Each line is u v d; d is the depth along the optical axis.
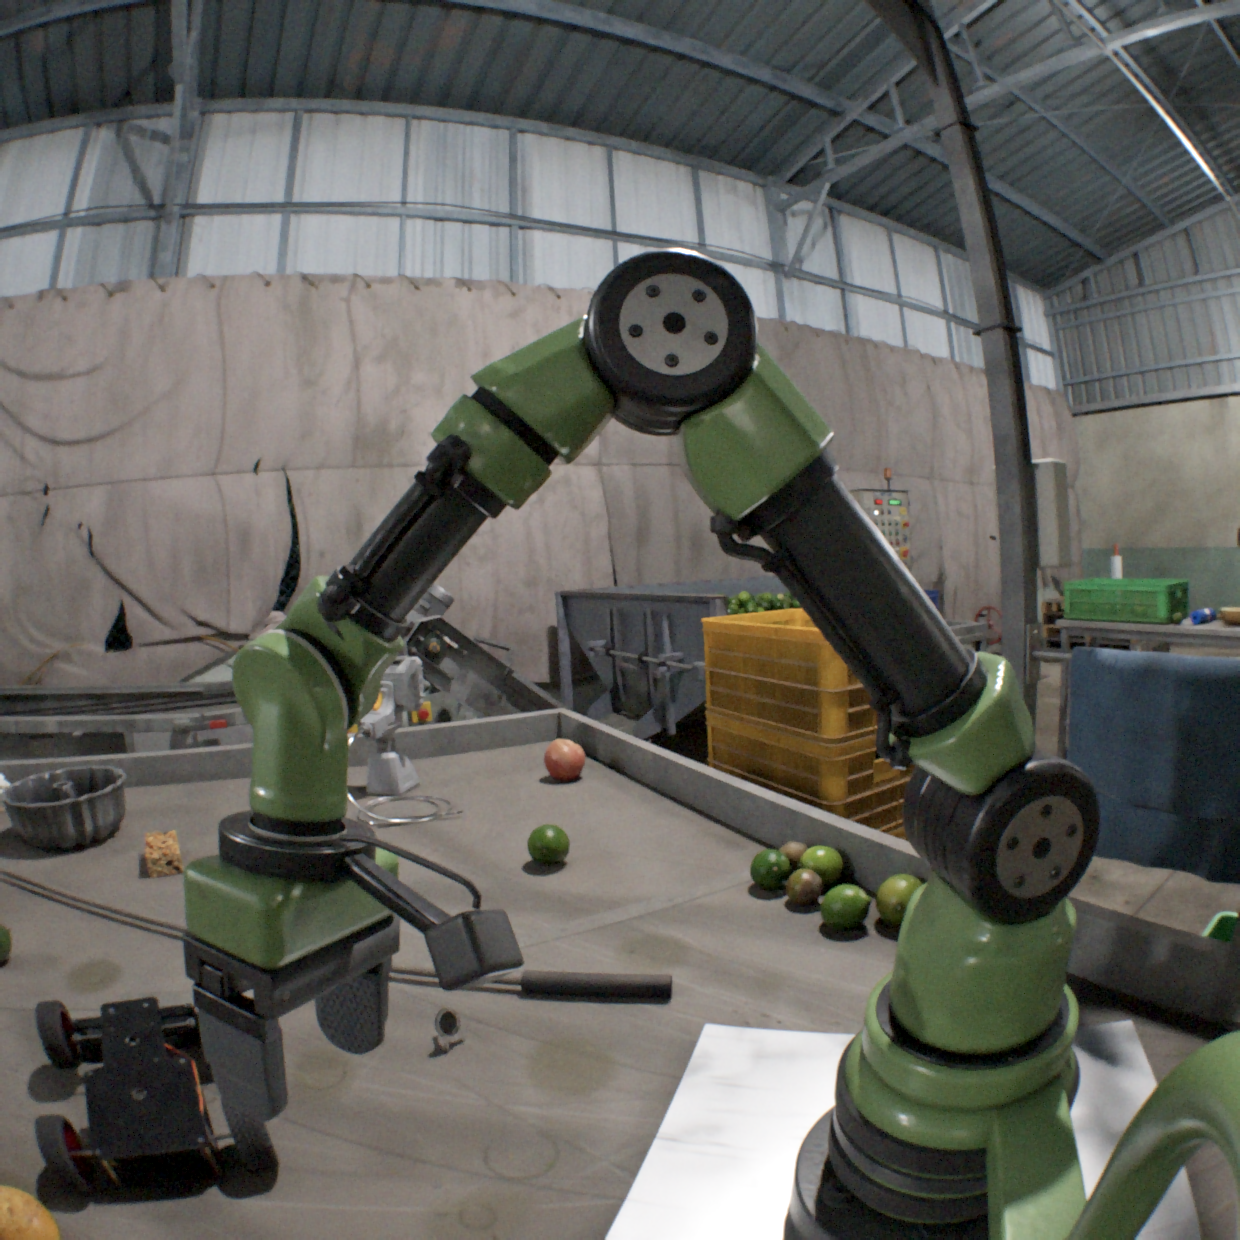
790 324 5.168
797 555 0.272
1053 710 4.252
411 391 3.844
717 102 4.296
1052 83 3.803
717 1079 0.480
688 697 2.899
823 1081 0.460
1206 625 2.507
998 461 0.650
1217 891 1.620
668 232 4.793
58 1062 0.371
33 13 1.719
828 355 5.286
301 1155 0.387
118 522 3.112
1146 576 6.501
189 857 0.955
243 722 2.167
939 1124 0.253
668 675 2.986
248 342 3.389
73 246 2.957
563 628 3.974
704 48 3.679
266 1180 0.351
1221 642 2.374
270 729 0.259
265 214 3.533
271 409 3.465
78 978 0.562
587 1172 0.398
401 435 3.845
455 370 3.945
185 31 2.190
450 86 3.813
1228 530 5.516
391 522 0.256
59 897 0.745
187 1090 0.379
